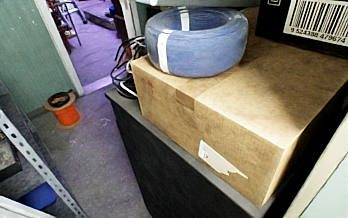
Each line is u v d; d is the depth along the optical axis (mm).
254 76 402
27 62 1872
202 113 366
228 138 344
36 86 2009
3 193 908
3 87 1500
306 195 311
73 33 3360
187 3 368
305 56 446
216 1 414
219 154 389
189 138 447
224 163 390
